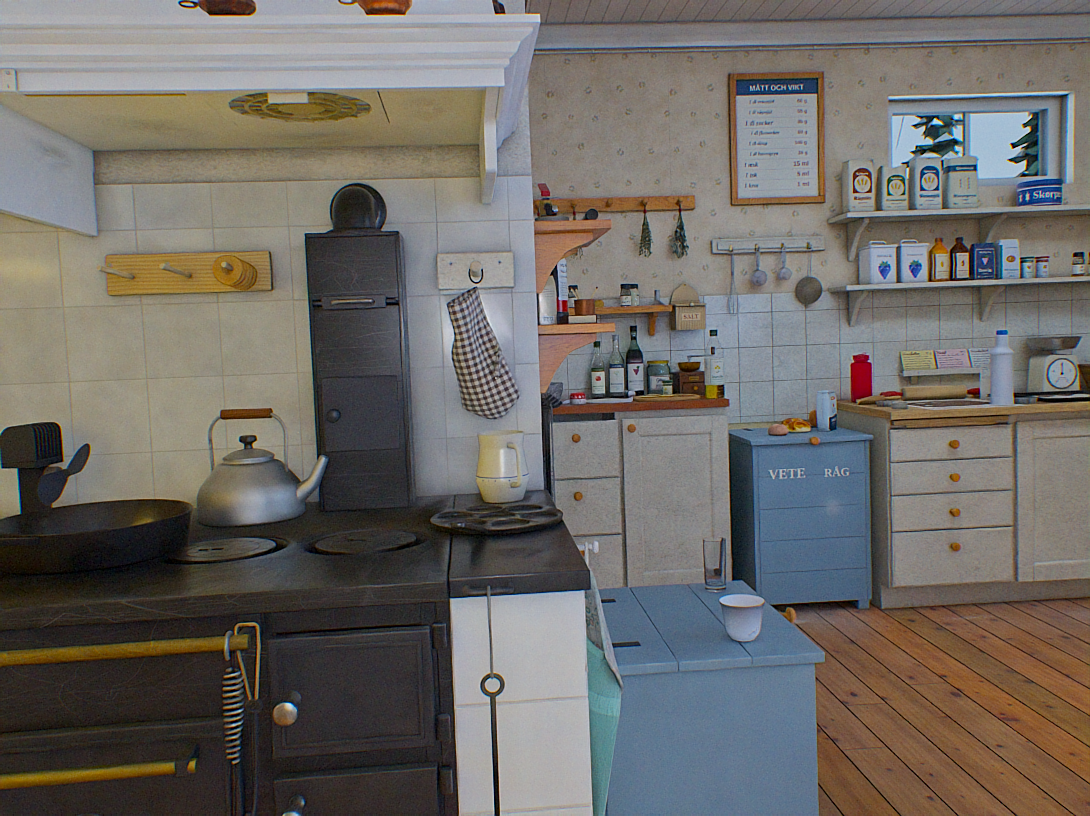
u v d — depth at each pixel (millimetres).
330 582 1308
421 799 1313
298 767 1318
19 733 1272
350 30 1292
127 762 1276
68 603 1257
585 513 3770
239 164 1937
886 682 3025
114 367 1935
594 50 4050
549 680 1340
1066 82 4233
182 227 1928
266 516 1749
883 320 4228
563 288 2489
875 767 2453
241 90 1337
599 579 3793
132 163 1919
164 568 1433
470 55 1333
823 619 3689
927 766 2451
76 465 1869
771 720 1813
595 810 1603
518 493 1888
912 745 2573
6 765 1263
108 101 1539
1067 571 3759
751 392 4200
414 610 1317
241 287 1875
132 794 1280
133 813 1281
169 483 1960
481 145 1781
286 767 1317
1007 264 4122
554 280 2449
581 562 1365
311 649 1284
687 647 1857
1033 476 3722
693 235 4139
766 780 1820
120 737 1273
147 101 1546
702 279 4155
